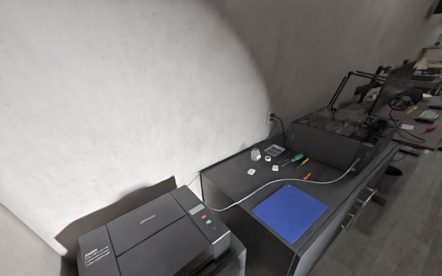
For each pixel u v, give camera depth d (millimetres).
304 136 1112
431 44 3386
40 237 685
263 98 1138
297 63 1195
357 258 1305
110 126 663
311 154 1125
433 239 1415
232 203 880
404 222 1540
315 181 954
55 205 669
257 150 1115
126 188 815
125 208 859
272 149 1214
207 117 924
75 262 824
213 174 1028
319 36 1213
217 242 634
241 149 1233
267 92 1136
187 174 1015
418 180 1960
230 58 855
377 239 1420
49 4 463
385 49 2078
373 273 1225
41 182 612
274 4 879
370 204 1704
